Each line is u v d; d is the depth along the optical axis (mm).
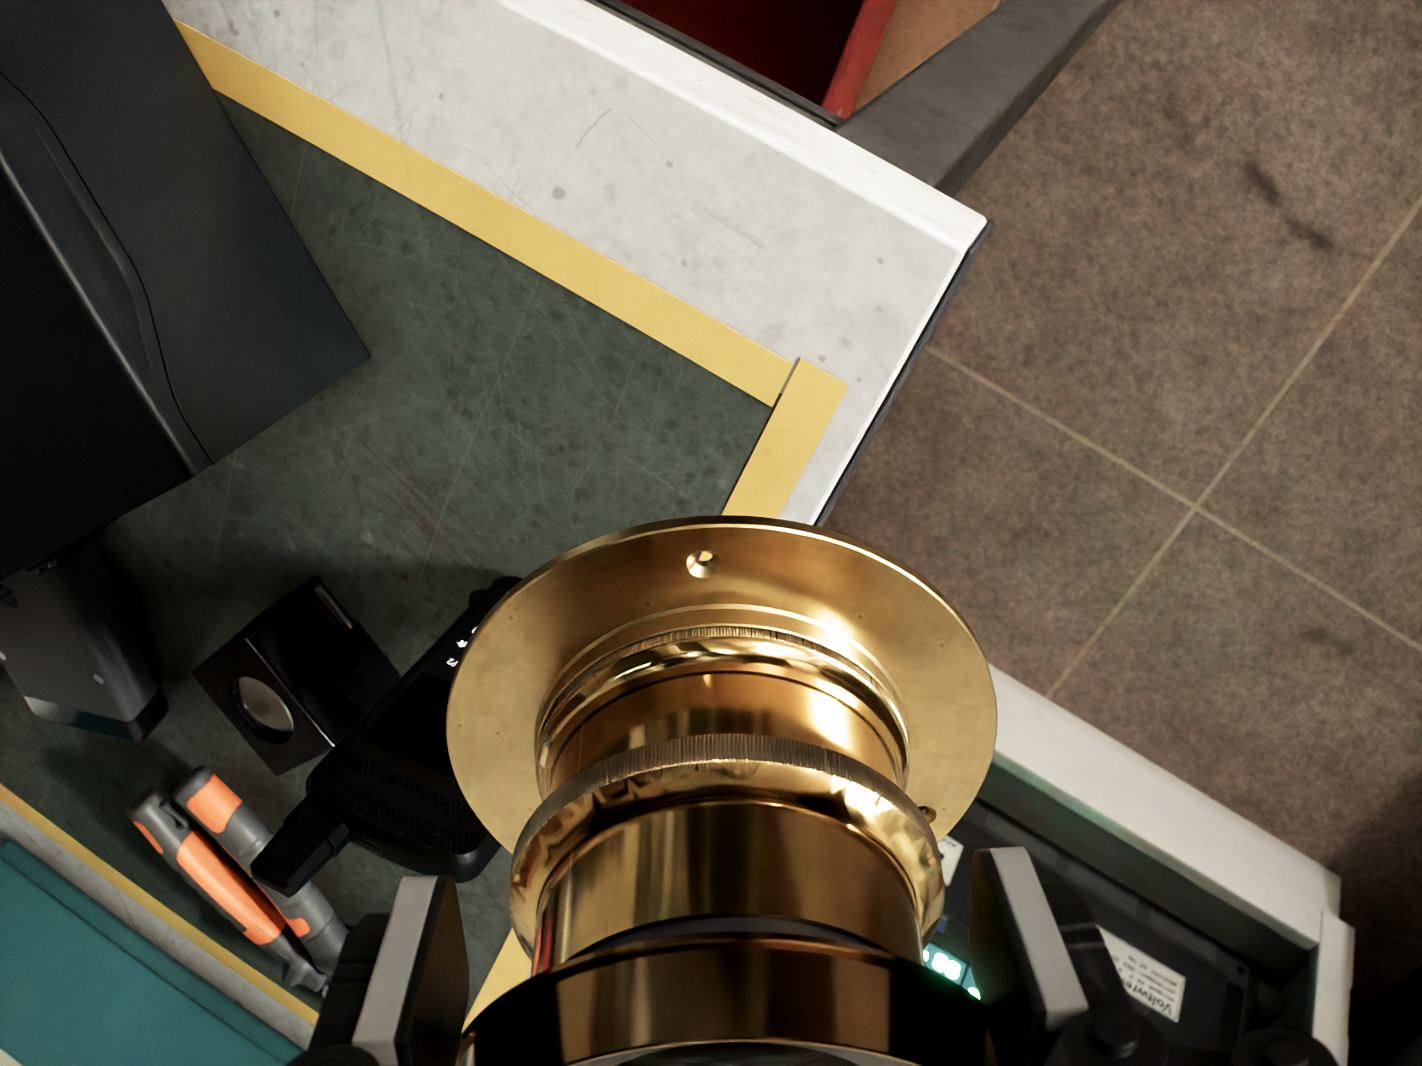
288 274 399
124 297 349
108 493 372
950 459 1324
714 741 209
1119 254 1155
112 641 524
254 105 392
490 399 413
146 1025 639
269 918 595
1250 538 1238
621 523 417
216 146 387
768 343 366
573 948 195
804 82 1013
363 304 414
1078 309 1196
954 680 249
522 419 412
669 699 226
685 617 237
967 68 481
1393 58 982
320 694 466
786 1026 162
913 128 410
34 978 632
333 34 369
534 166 366
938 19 952
